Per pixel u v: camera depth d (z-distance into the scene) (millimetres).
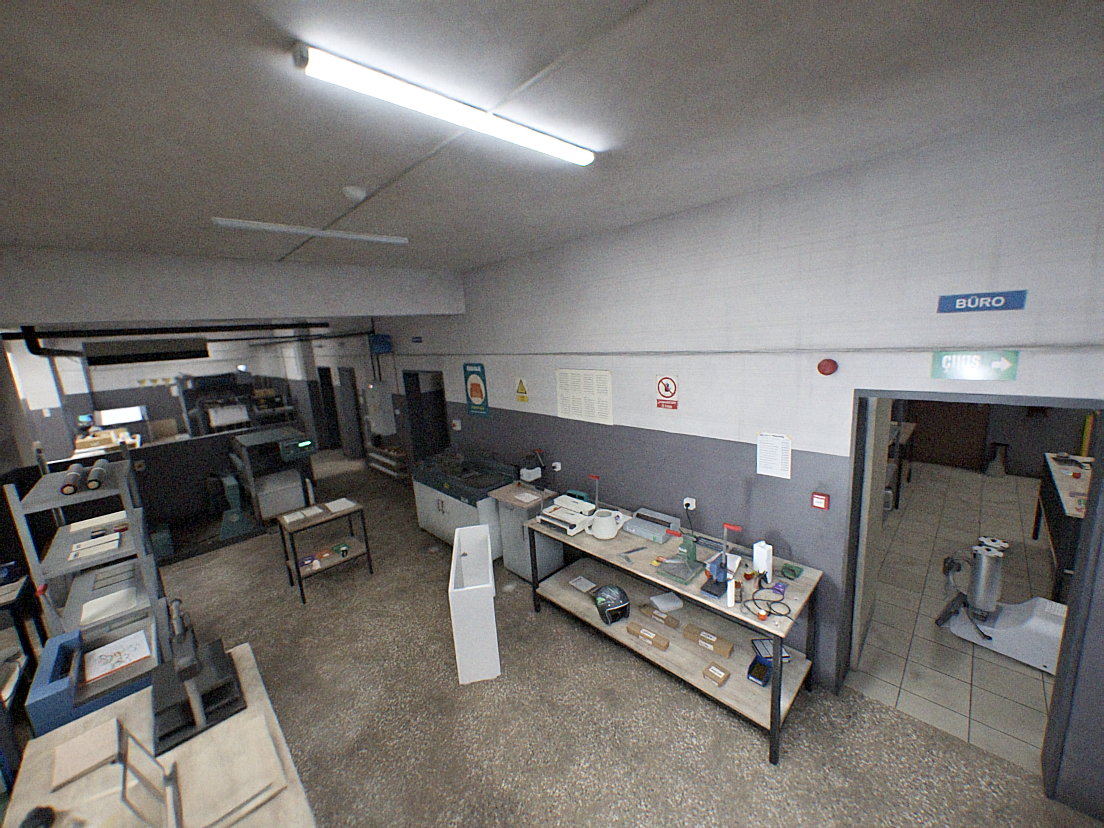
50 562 2519
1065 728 2055
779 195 2538
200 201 2174
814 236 2447
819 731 2567
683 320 3121
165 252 3189
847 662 2945
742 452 2976
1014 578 3856
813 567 2770
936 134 1948
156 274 3207
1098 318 1779
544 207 2683
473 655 3037
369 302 4323
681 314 3124
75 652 2252
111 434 8513
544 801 2285
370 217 2648
